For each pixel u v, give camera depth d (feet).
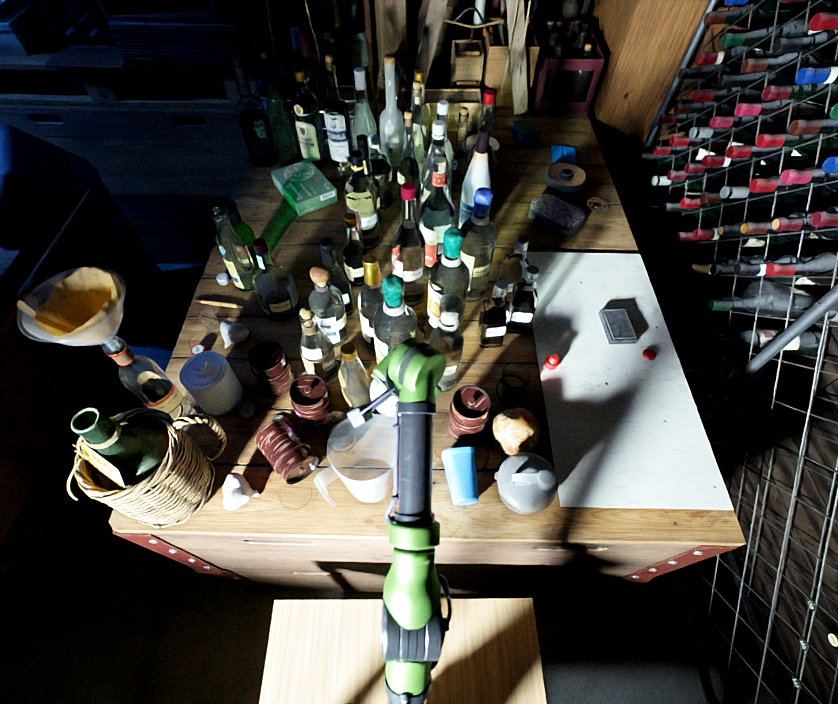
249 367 3.468
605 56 5.348
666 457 3.044
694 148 4.769
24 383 4.248
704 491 2.915
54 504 4.643
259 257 3.240
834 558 3.936
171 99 5.717
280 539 2.907
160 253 7.840
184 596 5.109
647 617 4.994
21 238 5.446
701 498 2.890
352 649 2.996
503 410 3.266
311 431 3.173
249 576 4.354
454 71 5.292
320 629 3.060
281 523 2.824
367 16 5.158
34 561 4.421
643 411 3.238
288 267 4.060
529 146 5.134
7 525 4.109
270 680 2.902
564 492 2.914
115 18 5.001
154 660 4.775
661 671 4.722
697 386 4.632
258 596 5.110
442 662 2.956
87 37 5.545
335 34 5.315
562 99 5.411
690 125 4.991
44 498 4.518
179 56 5.216
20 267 4.176
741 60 4.227
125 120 5.888
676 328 4.763
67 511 4.816
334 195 4.497
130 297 6.748
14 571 4.198
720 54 4.257
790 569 4.384
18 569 4.238
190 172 6.503
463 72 5.301
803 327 3.291
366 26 5.239
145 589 5.148
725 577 5.219
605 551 3.021
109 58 5.392
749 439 4.790
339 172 4.749
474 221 3.244
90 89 5.580
